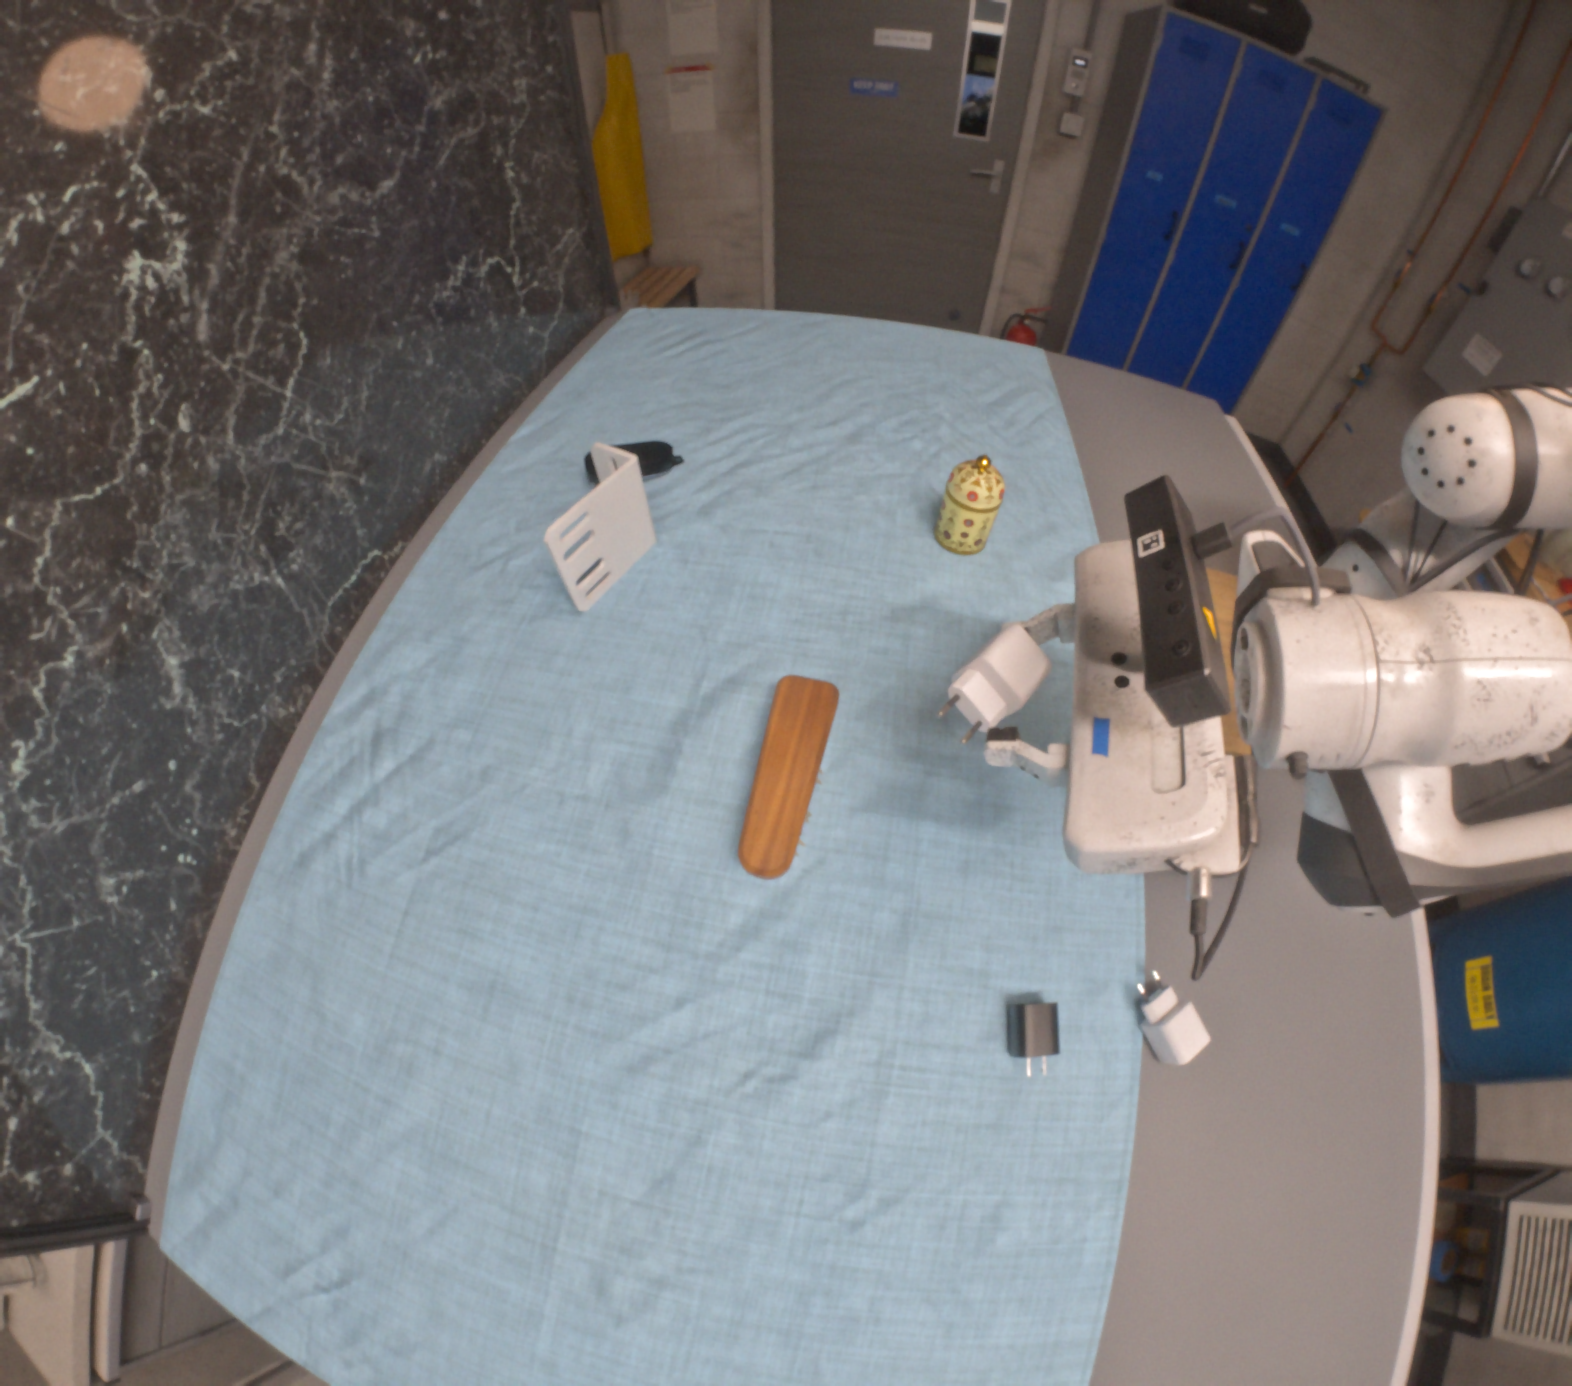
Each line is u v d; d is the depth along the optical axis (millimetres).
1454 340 966
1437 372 1077
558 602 574
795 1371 237
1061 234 1807
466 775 472
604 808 460
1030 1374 223
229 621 390
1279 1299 219
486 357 678
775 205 1967
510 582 590
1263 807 455
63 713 230
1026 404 791
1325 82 693
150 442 265
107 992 251
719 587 581
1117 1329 235
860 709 509
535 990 382
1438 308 1087
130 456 251
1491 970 636
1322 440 1932
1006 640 294
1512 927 628
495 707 509
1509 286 676
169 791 337
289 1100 309
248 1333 376
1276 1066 331
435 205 470
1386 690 162
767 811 415
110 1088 228
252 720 433
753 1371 236
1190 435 790
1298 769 192
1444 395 1165
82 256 146
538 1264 272
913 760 484
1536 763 683
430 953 390
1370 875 202
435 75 360
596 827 452
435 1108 327
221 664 388
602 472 561
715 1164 322
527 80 492
